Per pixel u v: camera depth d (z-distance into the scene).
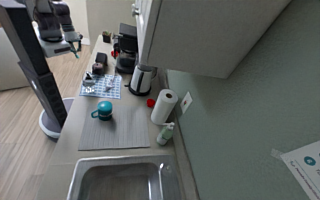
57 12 0.632
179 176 0.684
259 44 0.368
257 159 0.347
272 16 0.324
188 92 0.713
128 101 0.926
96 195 0.665
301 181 0.262
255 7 0.303
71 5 2.323
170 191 0.623
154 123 0.864
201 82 0.616
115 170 0.682
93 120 0.744
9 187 1.096
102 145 0.669
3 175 1.133
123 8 1.758
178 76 0.867
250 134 0.371
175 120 0.808
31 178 1.172
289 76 0.296
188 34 0.326
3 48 1.377
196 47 0.357
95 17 1.787
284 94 0.303
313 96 0.257
